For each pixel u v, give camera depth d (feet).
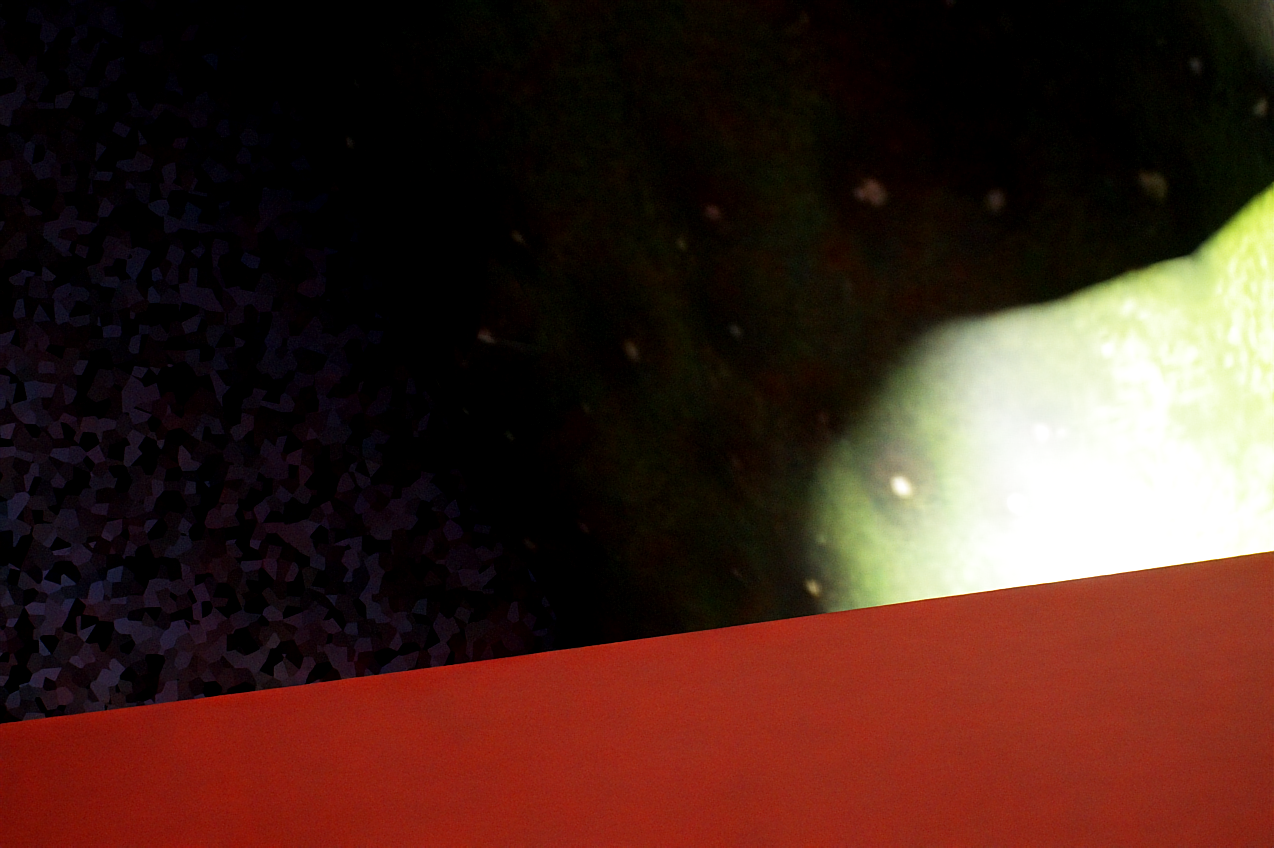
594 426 0.429
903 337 0.402
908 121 0.389
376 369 0.521
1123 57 0.395
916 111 0.389
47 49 0.494
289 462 0.516
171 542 0.509
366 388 0.521
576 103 0.405
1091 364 0.402
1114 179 0.394
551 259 0.418
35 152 0.495
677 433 0.421
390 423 0.523
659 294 0.411
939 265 0.396
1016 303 0.398
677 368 0.415
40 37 0.493
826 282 0.401
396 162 0.428
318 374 0.517
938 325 0.400
